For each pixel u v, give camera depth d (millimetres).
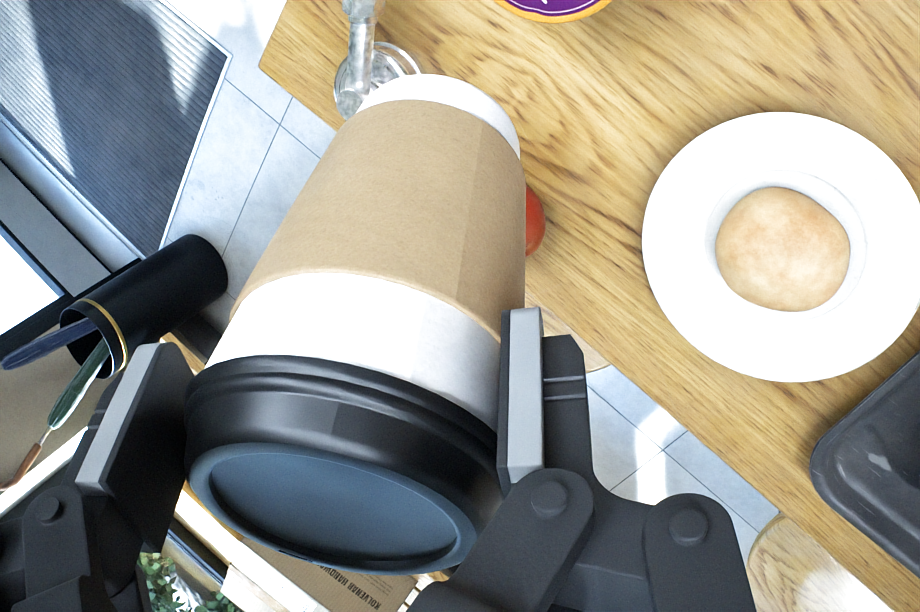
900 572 570
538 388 124
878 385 511
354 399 124
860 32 415
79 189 2370
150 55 1961
